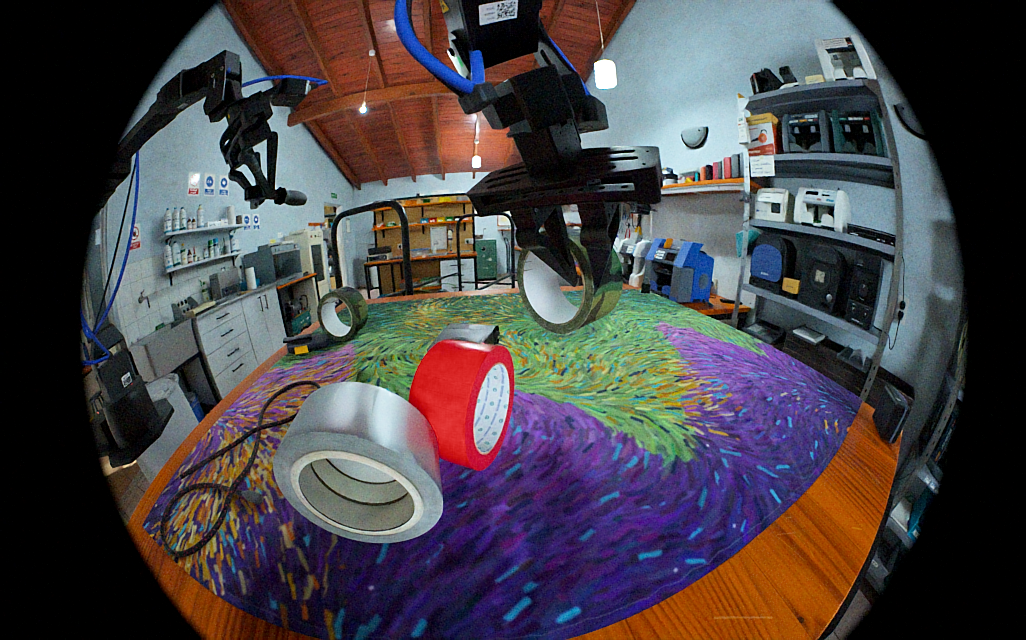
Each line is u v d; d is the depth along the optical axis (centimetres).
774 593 6.5
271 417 24.5
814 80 31.8
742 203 126.8
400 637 7.6
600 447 24.8
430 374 19.1
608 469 22.0
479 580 12.5
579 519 17.3
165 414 14.4
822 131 43.8
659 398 32.0
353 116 295.7
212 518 8.5
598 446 25.0
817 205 65.3
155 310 69.1
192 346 95.8
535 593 11.7
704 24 84.6
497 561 14.0
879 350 37.7
